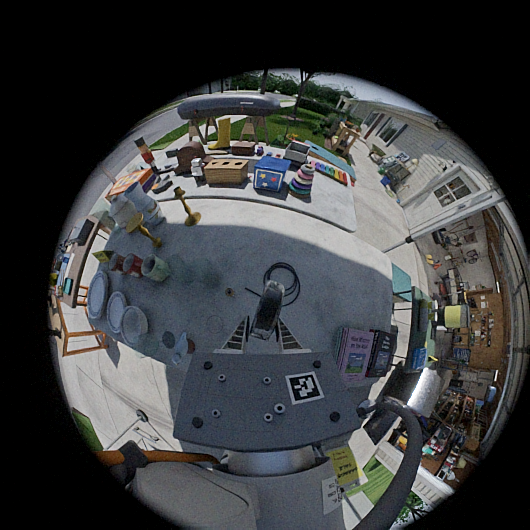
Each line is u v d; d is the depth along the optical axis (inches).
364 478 25.71
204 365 2.89
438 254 108.27
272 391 2.79
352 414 2.37
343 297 21.39
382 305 23.86
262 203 19.87
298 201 20.51
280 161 14.28
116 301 10.55
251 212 18.28
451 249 132.82
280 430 2.03
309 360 3.70
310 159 22.78
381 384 60.28
